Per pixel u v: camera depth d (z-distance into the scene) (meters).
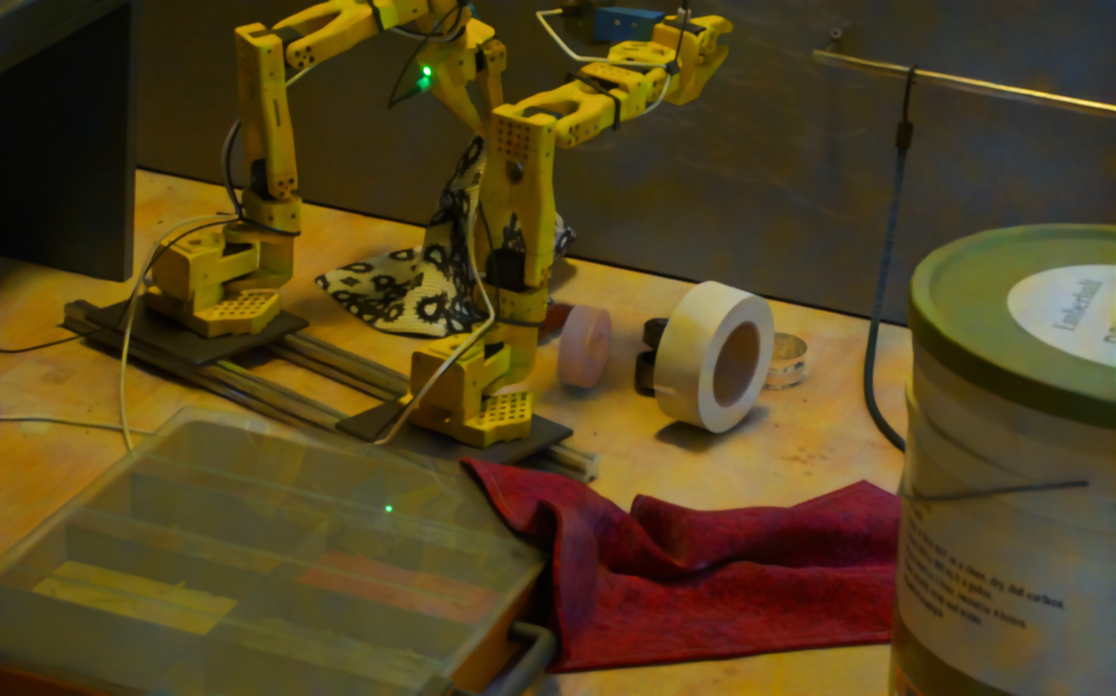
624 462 2.643
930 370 2.019
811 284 2.970
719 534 2.431
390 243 3.047
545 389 2.765
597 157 3.002
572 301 2.949
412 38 3.027
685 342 2.653
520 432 2.602
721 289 2.685
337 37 2.721
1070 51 2.805
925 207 2.904
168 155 3.166
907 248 2.924
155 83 3.143
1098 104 2.773
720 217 2.979
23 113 2.887
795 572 2.416
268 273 2.801
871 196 2.919
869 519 2.487
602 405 2.744
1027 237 2.155
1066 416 1.926
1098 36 2.791
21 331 2.799
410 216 3.094
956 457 1.998
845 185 2.924
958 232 2.901
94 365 2.744
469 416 2.590
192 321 2.754
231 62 3.105
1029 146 2.849
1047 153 2.845
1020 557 1.986
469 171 2.873
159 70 3.136
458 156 3.053
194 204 3.104
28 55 2.647
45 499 2.506
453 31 2.778
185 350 2.720
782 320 2.943
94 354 2.765
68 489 2.525
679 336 2.657
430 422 2.604
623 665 2.325
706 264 3.001
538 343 2.855
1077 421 1.924
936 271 2.083
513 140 2.575
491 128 2.584
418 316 2.847
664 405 2.686
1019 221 2.877
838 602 2.409
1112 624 1.978
